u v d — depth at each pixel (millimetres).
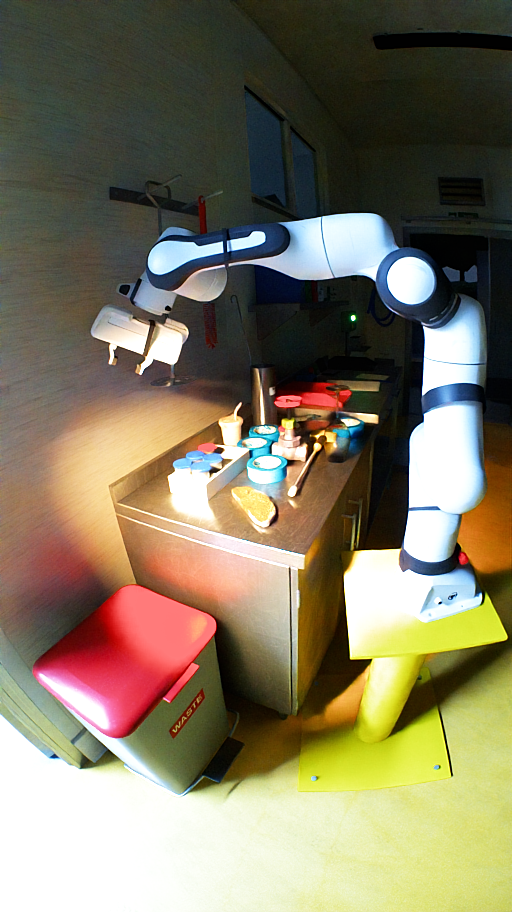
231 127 1300
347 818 659
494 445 3200
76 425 883
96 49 616
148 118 890
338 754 898
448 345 522
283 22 1265
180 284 596
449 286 474
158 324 744
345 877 442
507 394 4513
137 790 762
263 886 435
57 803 637
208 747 888
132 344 741
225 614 893
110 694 605
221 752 846
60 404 831
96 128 737
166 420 1214
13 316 679
